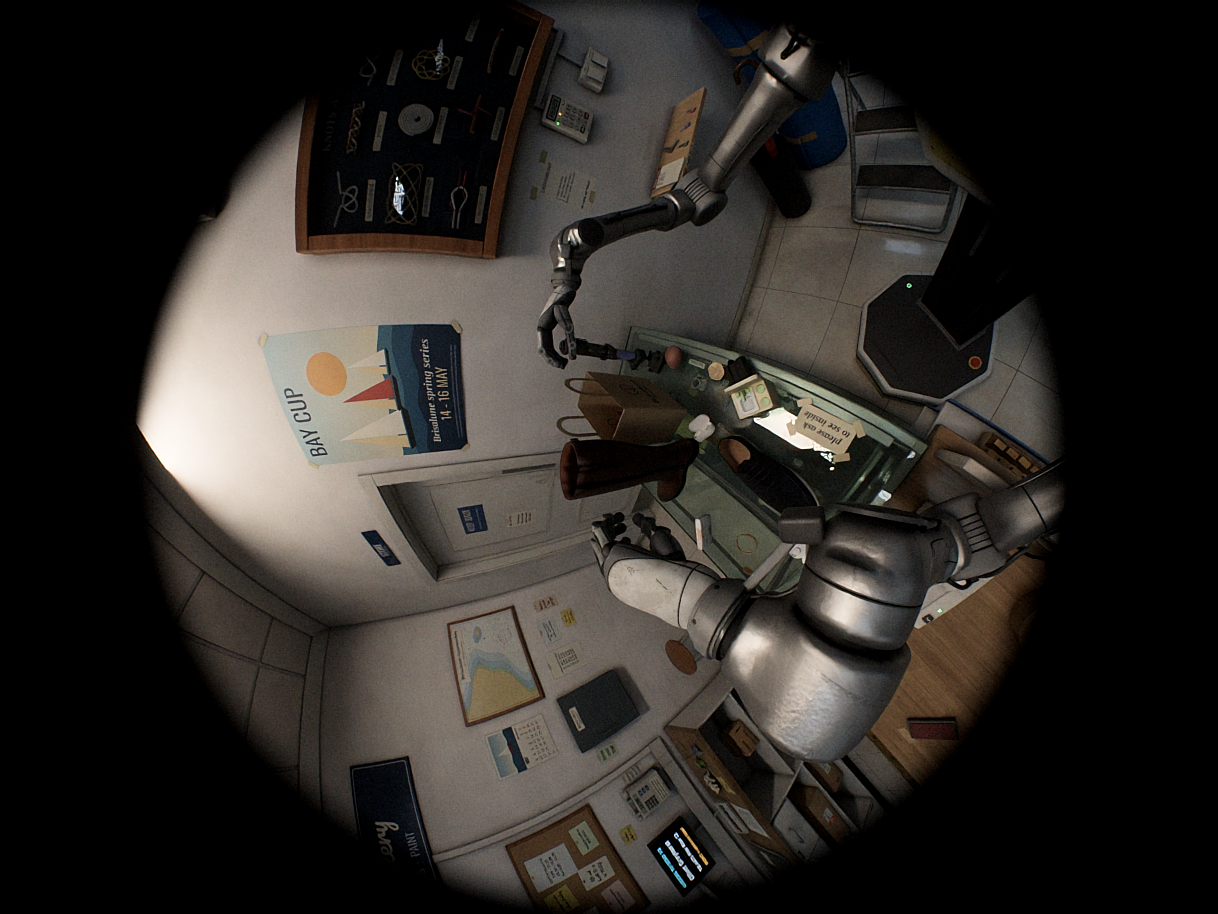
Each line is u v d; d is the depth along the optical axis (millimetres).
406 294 440
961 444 130
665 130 392
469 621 1345
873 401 656
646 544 2381
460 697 872
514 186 398
